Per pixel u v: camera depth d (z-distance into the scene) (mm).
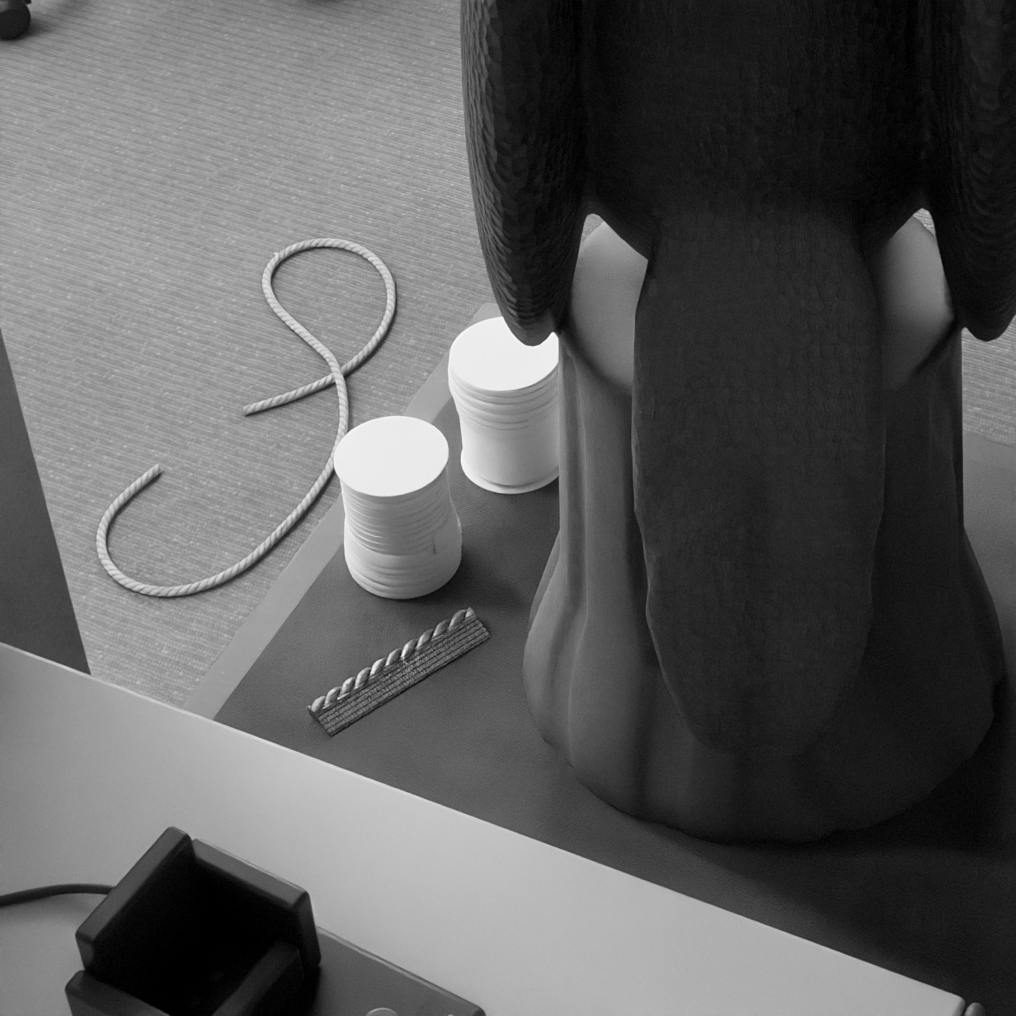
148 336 2663
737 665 1265
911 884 1381
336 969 1102
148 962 1076
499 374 1556
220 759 1207
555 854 1156
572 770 1449
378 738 1475
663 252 1176
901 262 1324
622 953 1117
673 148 1135
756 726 1283
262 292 2699
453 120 2880
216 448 2541
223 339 2652
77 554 2453
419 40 2989
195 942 1103
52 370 2636
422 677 1503
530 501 1597
